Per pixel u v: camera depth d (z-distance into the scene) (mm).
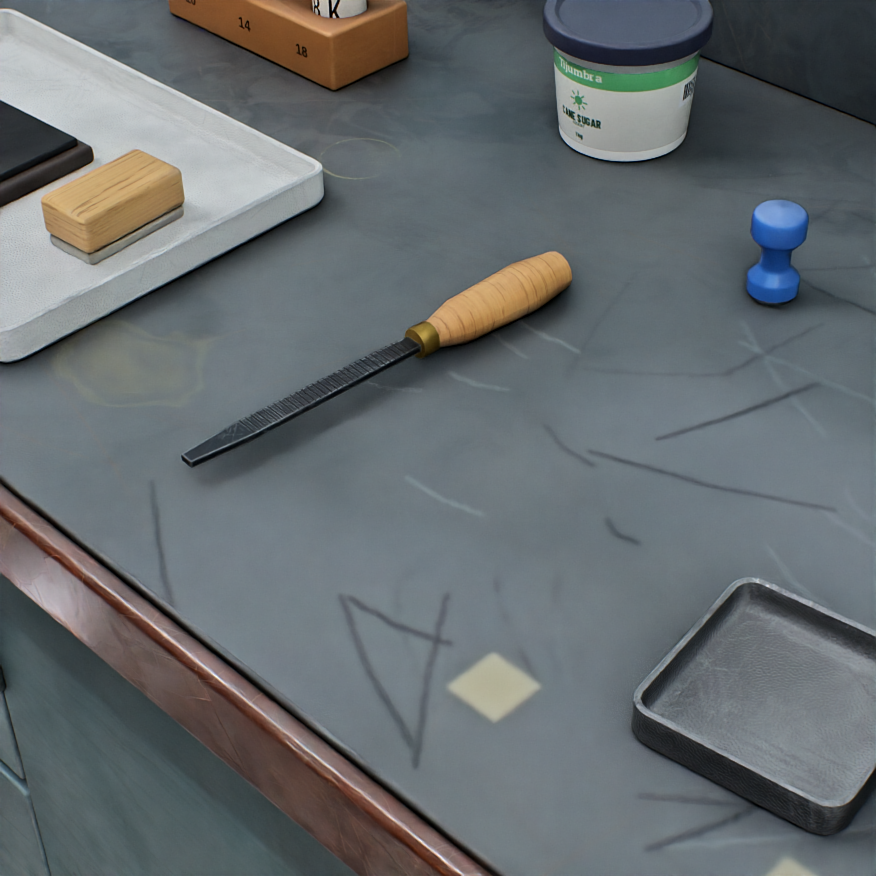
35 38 879
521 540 593
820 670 538
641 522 599
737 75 851
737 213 752
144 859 743
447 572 582
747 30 837
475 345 682
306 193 754
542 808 504
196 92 850
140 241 739
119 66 836
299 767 527
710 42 857
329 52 834
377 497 612
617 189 770
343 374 650
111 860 777
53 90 847
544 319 694
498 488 615
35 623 706
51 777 785
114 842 762
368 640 558
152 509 610
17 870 899
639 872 486
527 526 599
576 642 555
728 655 544
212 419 649
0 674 764
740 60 848
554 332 687
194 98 845
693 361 670
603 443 633
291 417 634
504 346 681
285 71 865
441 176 783
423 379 665
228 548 594
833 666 539
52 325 681
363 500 611
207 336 691
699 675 537
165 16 917
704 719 524
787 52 825
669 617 563
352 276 721
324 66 842
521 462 625
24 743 791
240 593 576
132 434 643
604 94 765
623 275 717
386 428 642
